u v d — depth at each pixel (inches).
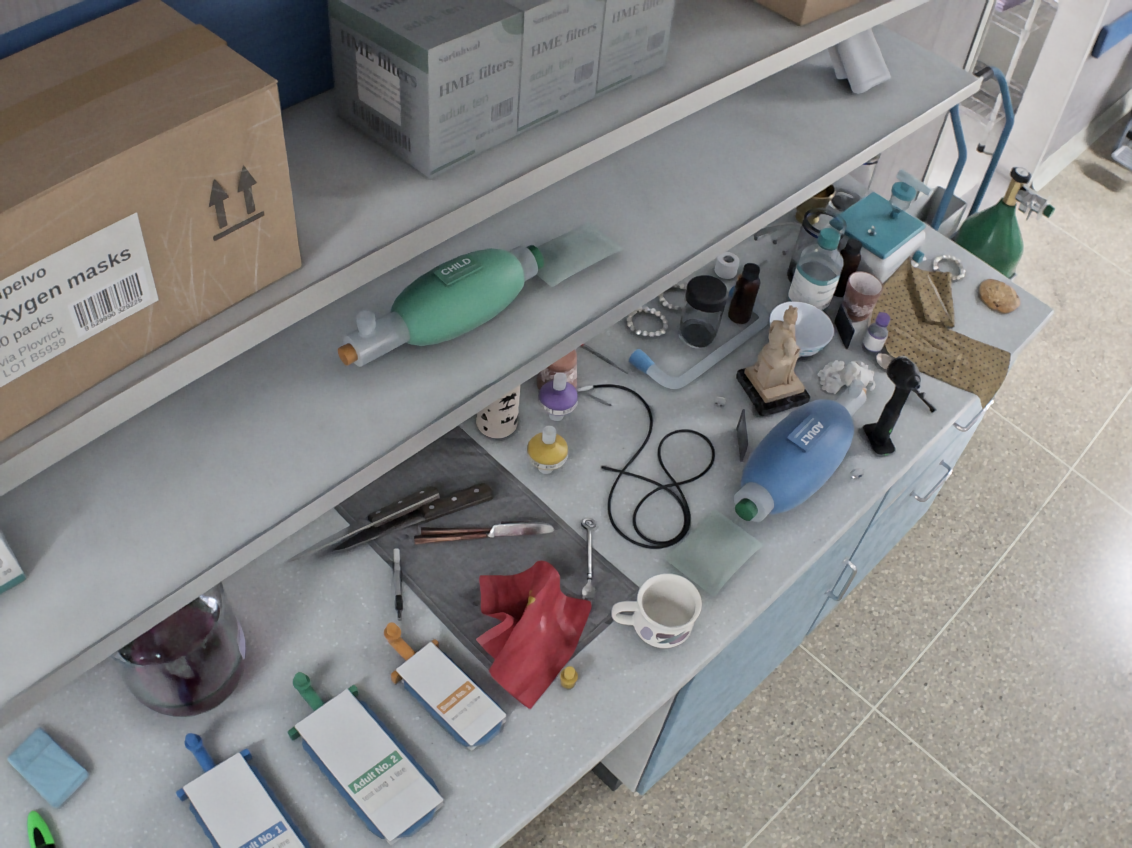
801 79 68.74
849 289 74.12
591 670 56.13
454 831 49.64
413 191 38.88
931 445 69.72
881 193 102.66
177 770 50.42
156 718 52.21
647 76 45.49
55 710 51.82
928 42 87.57
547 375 67.69
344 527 61.19
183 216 30.26
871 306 74.43
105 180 27.27
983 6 92.02
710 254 56.09
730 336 73.74
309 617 57.07
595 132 42.20
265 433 45.67
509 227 55.90
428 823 49.82
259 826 47.93
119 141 27.46
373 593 58.40
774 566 61.25
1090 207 149.03
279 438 45.54
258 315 33.79
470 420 67.18
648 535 62.21
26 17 31.10
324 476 44.36
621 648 57.13
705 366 71.64
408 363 48.95
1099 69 142.81
